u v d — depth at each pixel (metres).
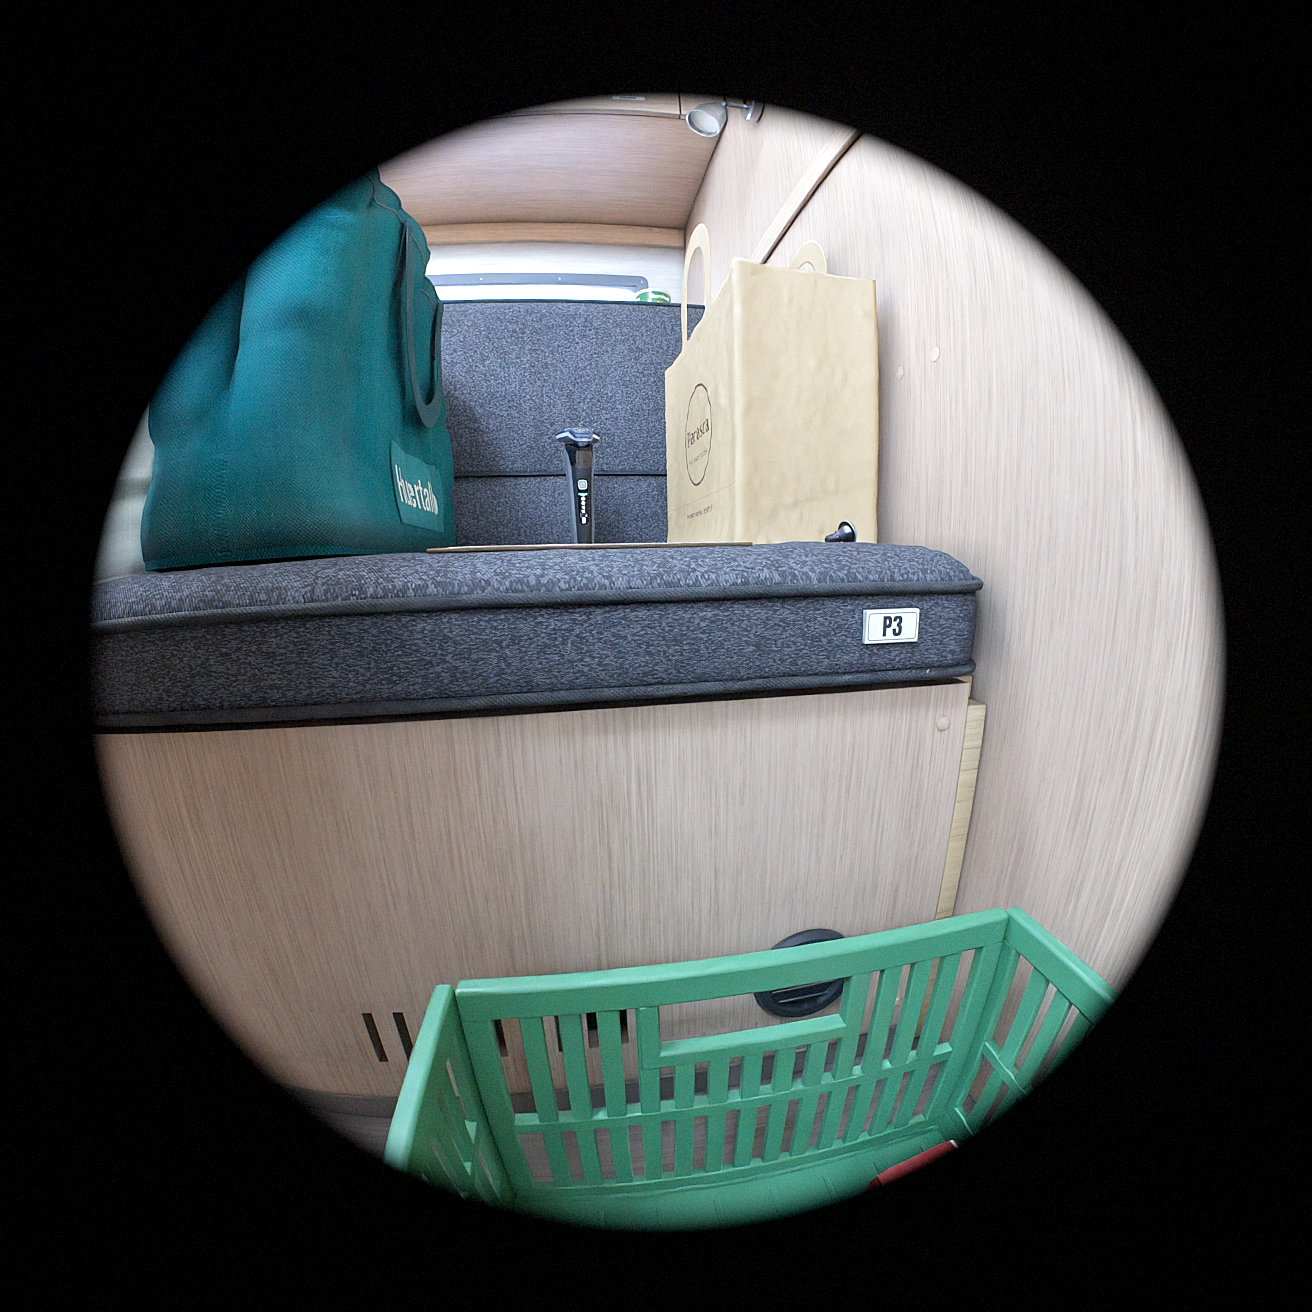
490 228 1.061
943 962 0.277
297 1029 0.322
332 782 0.292
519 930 0.332
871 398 0.432
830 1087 0.286
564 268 1.125
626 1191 0.287
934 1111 0.311
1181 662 0.214
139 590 0.256
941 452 0.388
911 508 0.434
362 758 0.292
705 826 0.338
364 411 0.373
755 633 0.304
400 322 0.423
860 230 0.450
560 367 0.751
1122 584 0.248
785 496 0.441
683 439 0.607
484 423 0.746
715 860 0.345
